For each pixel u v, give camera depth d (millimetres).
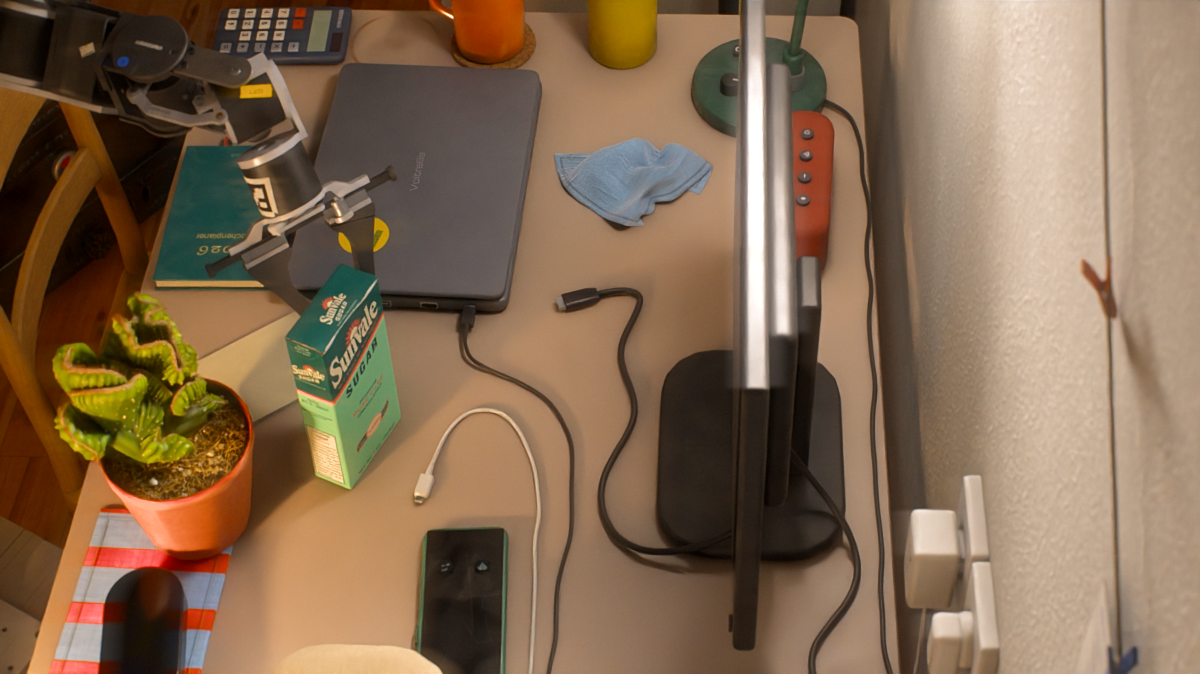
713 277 1758
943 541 1267
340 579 1542
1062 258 1005
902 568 1751
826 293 1739
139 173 2833
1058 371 1009
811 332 1450
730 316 1724
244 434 1522
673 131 1896
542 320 1728
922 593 1288
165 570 1508
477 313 1736
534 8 2488
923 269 1635
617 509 1580
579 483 1600
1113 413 837
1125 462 847
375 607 1522
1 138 1880
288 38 1994
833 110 1909
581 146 1885
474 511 1584
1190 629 730
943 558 1260
